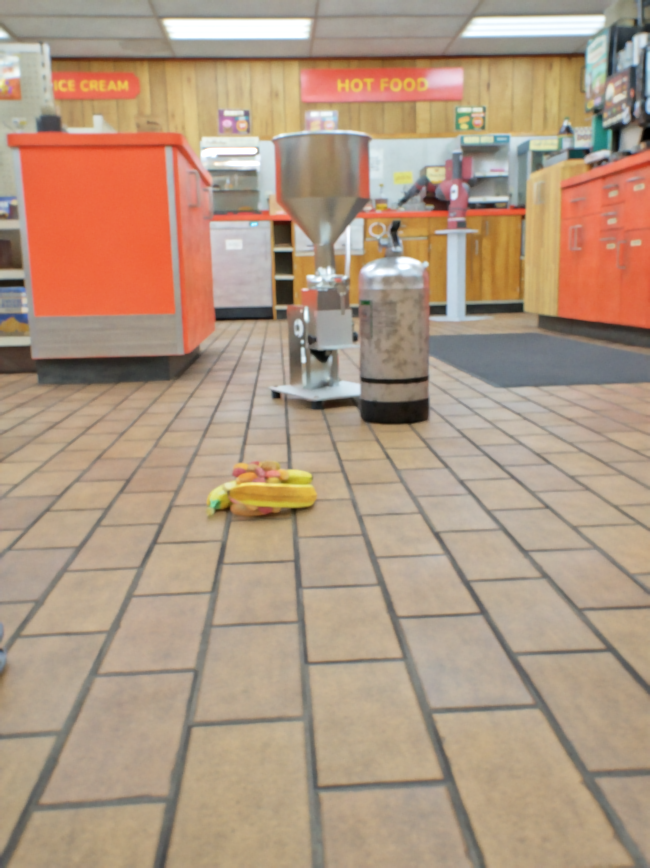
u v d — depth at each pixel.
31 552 1.188
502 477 1.555
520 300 7.623
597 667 0.806
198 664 0.830
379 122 7.970
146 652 0.860
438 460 1.709
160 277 3.054
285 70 7.836
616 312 4.182
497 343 4.431
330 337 2.485
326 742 0.687
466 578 1.045
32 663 0.843
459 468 1.634
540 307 5.378
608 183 4.237
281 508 1.380
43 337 3.065
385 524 1.278
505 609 0.947
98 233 3.014
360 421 2.187
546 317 5.515
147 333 3.086
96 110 7.795
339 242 7.408
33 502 1.457
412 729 0.703
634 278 3.963
